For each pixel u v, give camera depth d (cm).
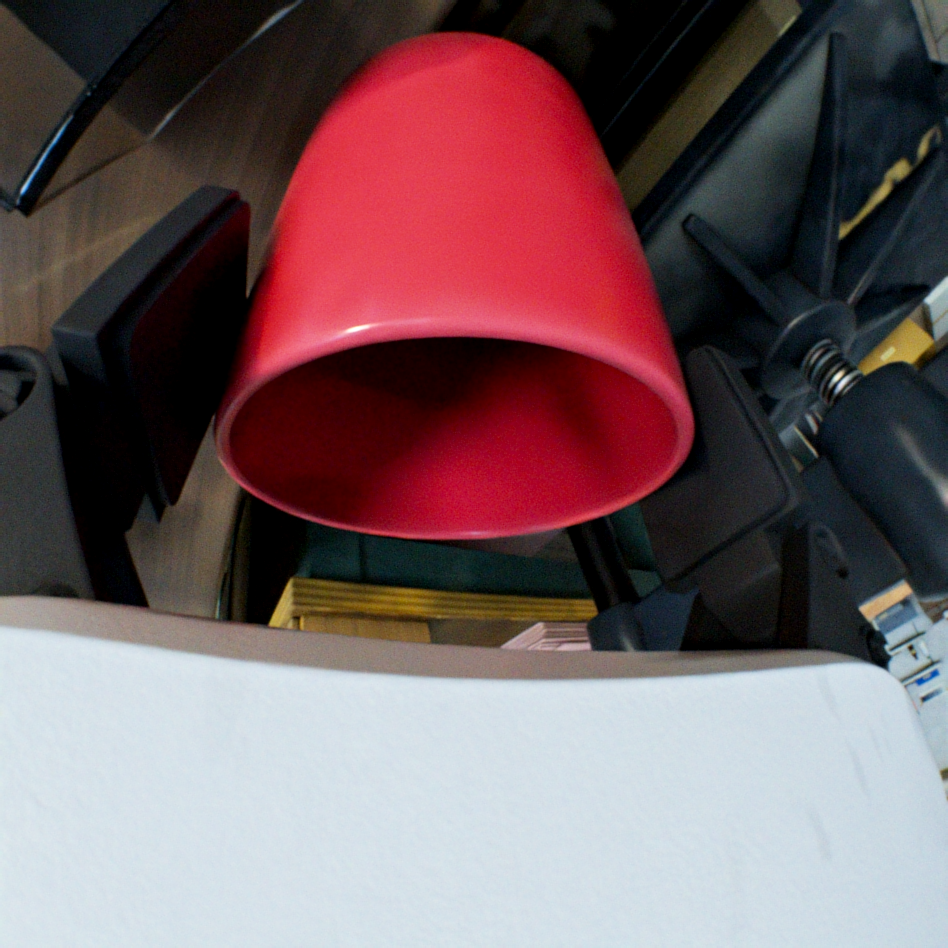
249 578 83.7
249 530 104.9
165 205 11.7
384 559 48.7
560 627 53.8
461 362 13.1
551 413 11.5
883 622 319.1
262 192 12.5
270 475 8.4
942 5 45.3
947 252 25.7
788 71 15.2
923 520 17.7
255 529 90.7
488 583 55.1
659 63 21.6
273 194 12.7
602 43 25.0
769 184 21.0
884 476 19.8
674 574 7.7
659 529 8.3
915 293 28.6
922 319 134.6
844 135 16.8
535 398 12.0
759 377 29.4
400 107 5.7
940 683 263.7
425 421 12.3
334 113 6.9
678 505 7.9
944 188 20.5
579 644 53.5
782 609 5.2
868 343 34.2
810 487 25.2
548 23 23.5
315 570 42.0
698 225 22.3
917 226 23.6
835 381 24.9
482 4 44.6
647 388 8.2
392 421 11.9
